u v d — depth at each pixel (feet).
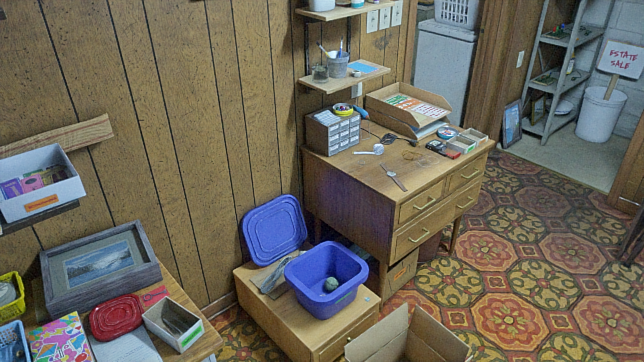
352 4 5.452
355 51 6.596
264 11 5.277
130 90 4.601
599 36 11.176
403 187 5.613
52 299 4.066
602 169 10.316
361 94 7.069
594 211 8.977
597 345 6.328
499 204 9.216
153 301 4.391
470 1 9.927
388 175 5.837
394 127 6.866
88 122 4.304
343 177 6.088
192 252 6.082
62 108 4.219
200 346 3.955
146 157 5.033
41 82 4.005
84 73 4.224
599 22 11.054
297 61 5.935
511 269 7.643
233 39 5.156
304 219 7.435
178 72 4.870
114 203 4.998
